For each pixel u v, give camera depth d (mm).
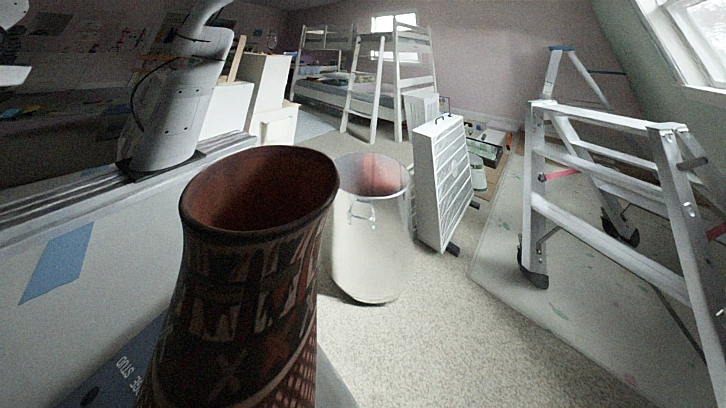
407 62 3535
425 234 881
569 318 648
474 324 625
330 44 3019
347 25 2926
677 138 722
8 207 258
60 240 250
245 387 81
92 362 156
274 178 162
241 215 145
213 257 91
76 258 230
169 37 4745
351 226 744
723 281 778
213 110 1106
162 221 283
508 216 1057
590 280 763
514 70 2587
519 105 2440
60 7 3602
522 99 2442
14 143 1606
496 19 2919
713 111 981
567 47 1896
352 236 731
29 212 253
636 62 1648
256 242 92
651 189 660
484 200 1170
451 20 3332
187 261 97
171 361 84
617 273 792
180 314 90
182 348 85
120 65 3939
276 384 85
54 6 3559
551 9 2565
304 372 94
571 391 506
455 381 514
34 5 3418
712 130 1033
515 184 1328
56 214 255
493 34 2877
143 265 226
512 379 521
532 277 727
